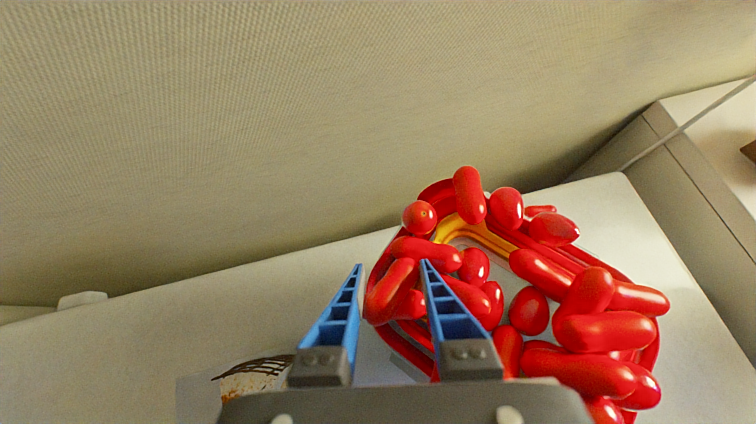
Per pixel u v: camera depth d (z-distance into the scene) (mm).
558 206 397
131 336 373
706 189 362
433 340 115
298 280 385
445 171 451
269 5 179
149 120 235
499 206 180
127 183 300
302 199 424
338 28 203
